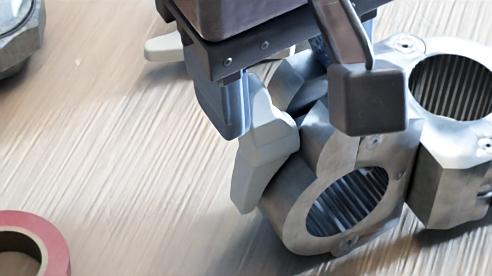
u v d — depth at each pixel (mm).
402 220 648
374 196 613
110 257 624
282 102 567
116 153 673
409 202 623
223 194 656
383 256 631
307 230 592
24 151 671
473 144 592
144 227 638
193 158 673
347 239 620
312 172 563
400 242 638
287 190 570
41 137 679
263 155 551
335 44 423
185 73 719
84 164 667
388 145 575
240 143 564
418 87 651
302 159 569
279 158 565
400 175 603
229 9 456
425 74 645
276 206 578
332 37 425
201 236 636
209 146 679
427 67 641
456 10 768
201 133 686
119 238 632
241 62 484
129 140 680
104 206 647
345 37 425
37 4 694
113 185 657
